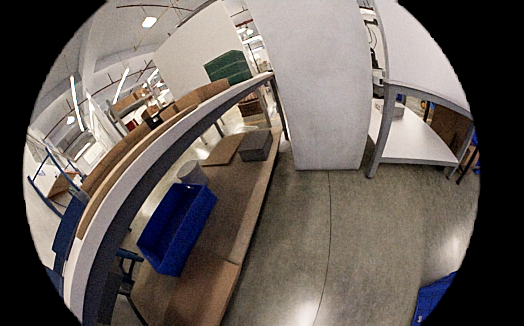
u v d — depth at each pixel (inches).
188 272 20.07
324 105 23.04
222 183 38.62
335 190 31.06
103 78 60.94
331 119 24.81
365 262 16.05
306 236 26.04
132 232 47.66
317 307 13.92
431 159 12.31
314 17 9.20
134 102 52.11
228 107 15.55
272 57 18.59
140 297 16.15
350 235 21.71
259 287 20.97
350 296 12.65
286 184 38.90
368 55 10.54
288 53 17.05
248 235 24.26
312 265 20.92
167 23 53.98
